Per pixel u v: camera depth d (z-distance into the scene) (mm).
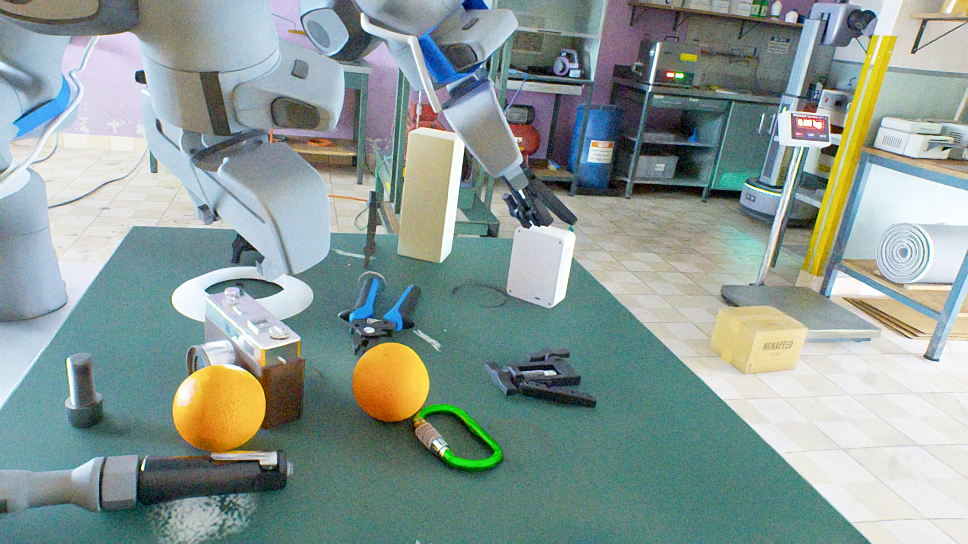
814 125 3060
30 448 566
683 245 4096
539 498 580
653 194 5335
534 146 4956
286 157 479
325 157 5076
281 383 619
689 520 576
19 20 375
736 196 5601
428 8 636
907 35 3097
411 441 635
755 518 587
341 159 5109
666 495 604
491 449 628
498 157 643
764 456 679
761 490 626
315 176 471
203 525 508
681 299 3238
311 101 442
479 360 798
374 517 537
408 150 1047
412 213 1077
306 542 504
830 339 2911
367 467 593
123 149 4738
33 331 1039
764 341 2536
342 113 4996
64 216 3359
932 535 1815
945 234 3056
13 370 934
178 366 714
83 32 390
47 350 713
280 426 635
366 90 4392
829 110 4936
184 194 3932
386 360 628
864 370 2721
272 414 624
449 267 1081
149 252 1000
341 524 526
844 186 3321
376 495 561
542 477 608
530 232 954
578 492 594
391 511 545
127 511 512
